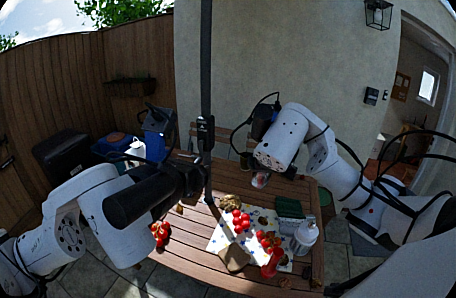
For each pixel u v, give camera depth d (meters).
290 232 0.705
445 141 0.873
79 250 0.163
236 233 0.701
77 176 0.153
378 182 0.268
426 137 2.273
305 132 0.296
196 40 1.312
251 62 1.276
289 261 0.604
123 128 2.091
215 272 0.568
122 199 0.142
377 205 0.251
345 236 1.403
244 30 1.171
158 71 1.555
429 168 1.101
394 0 0.629
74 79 1.377
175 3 1.191
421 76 1.942
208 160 0.757
